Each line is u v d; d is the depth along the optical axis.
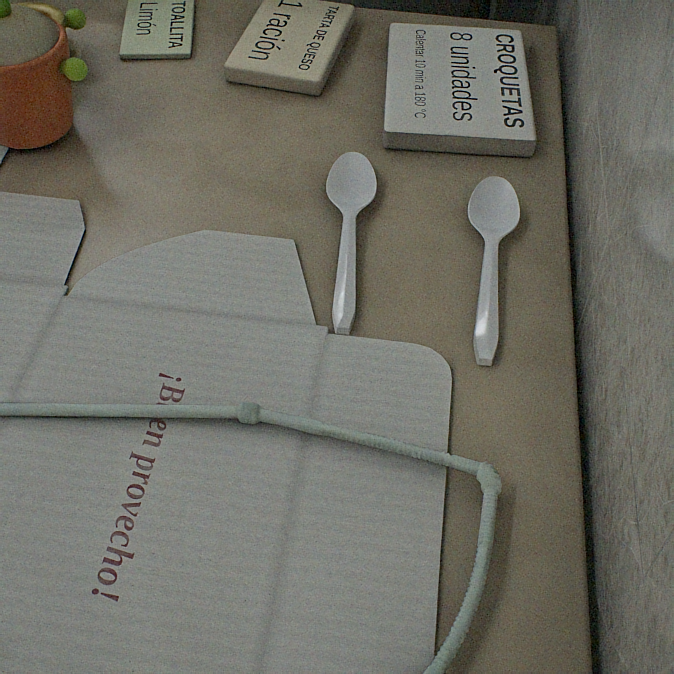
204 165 0.604
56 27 0.579
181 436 0.453
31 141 0.596
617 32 0.521
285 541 0.416
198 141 0.622
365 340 0.500
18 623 0.386
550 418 0.471
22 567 0.403
